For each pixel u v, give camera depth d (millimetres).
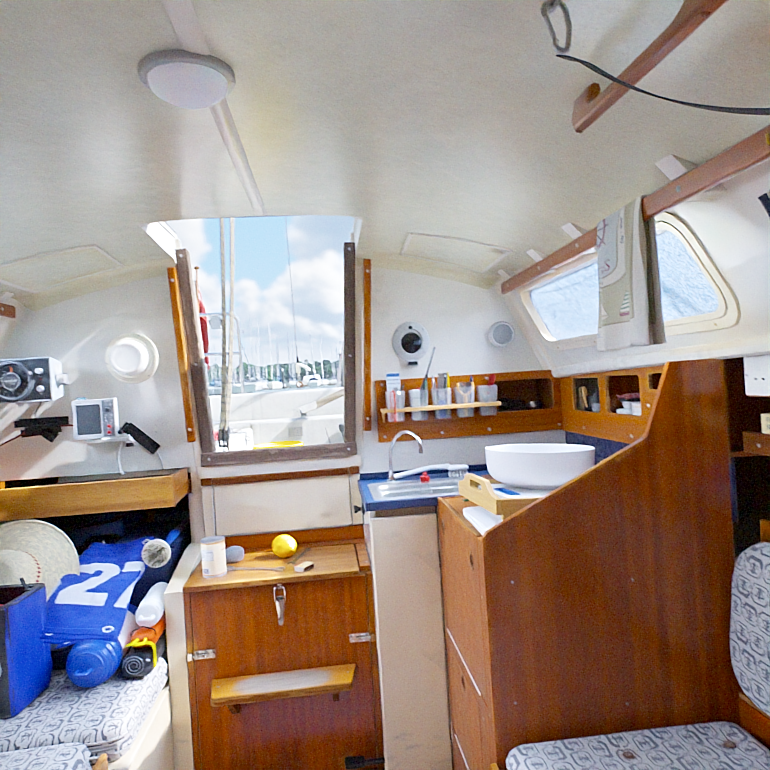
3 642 1503
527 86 937
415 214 1727
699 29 737
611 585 1331
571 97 949
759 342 1200
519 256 1905
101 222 1653
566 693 1322
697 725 1320
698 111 901
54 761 1336
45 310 2119
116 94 973
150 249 1973
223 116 1072
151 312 2155
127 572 1864
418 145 1220
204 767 1833
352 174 1414
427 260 2190
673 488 1344
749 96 833
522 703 1312
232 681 1810
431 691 1826
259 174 1400
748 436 1319
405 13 780
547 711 1318
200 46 844
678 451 1345
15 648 1524
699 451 1350
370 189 1528
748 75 794
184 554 2073
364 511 2096
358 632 1877
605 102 828
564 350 2114
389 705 1813
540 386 2462
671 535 1345
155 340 2157
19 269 1812
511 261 1983
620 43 795
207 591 1830
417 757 1823
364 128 1147
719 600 1357
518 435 2295
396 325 2245
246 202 1621
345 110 1068
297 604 1857
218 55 875
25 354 2113
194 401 2165
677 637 1348
